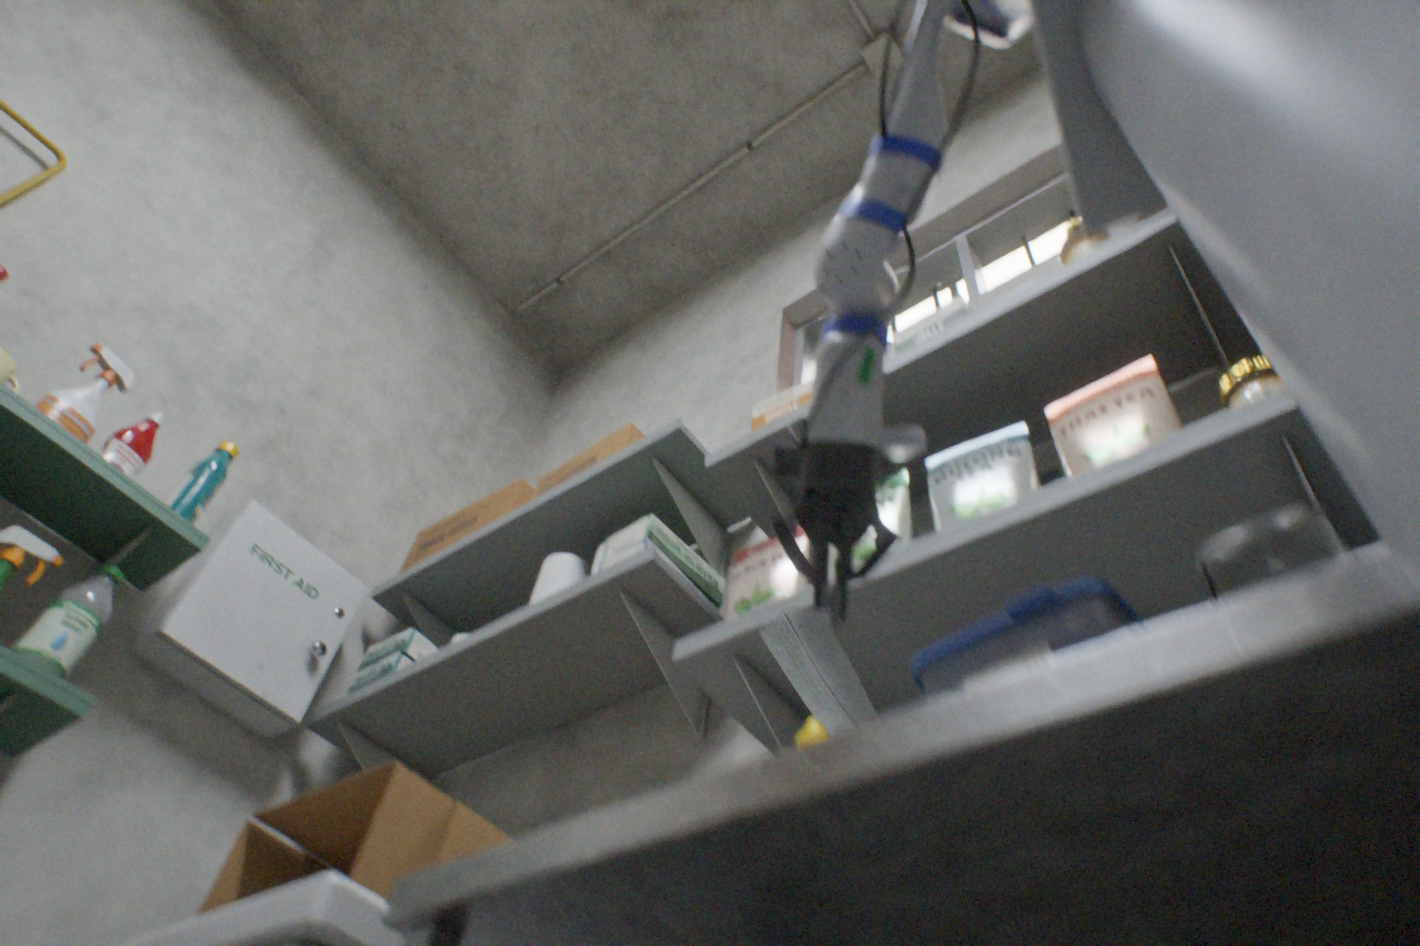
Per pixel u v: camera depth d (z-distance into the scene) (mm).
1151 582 1086
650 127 2745
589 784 1644
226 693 1768
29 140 1986
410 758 1924
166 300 2100
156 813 1637
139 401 1943
